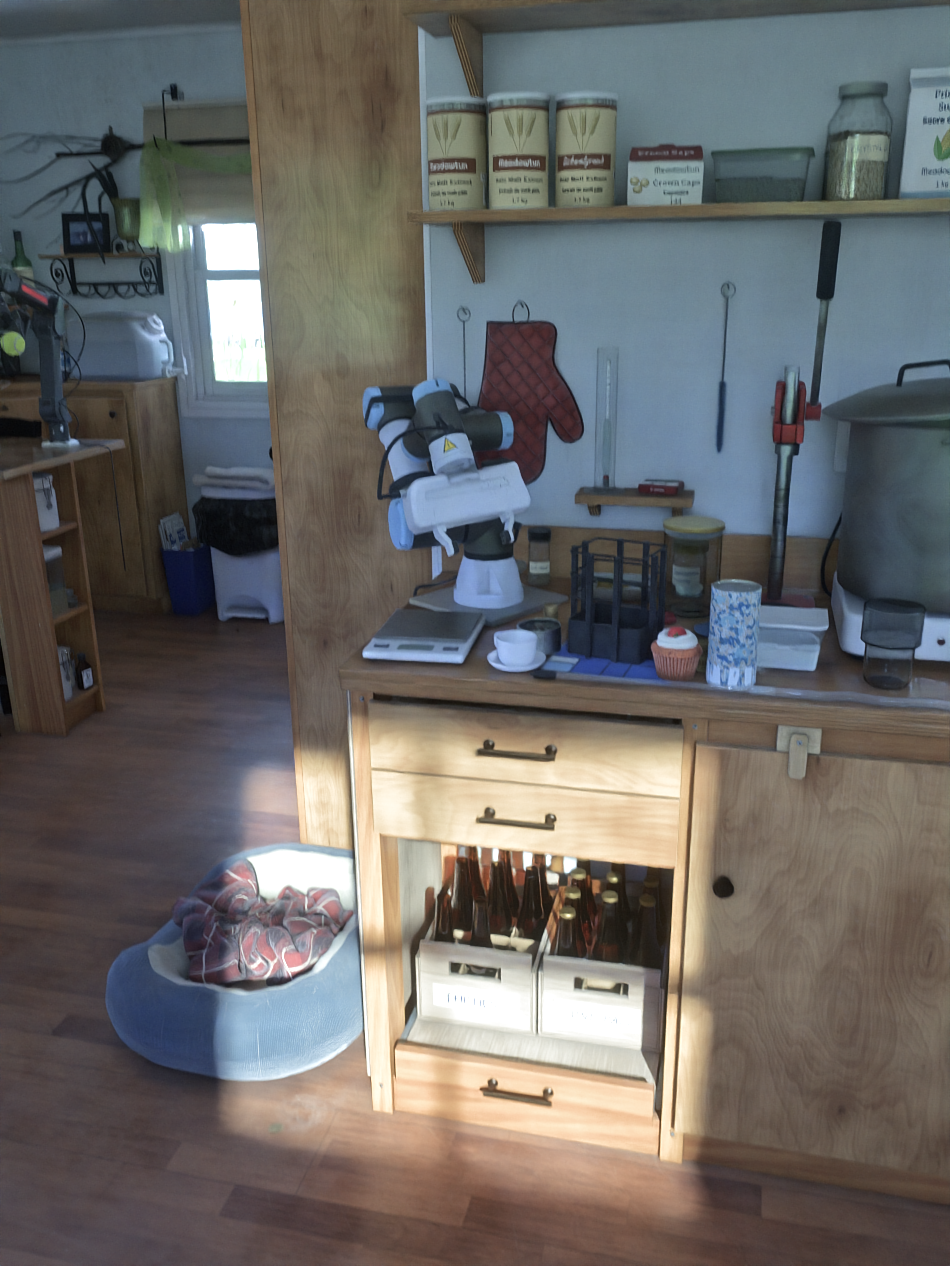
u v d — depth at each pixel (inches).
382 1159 72.87
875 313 73.80
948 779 59.08
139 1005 79.80
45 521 134.20
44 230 186.42
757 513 79.84
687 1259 65.25
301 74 83.15
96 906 102.59
